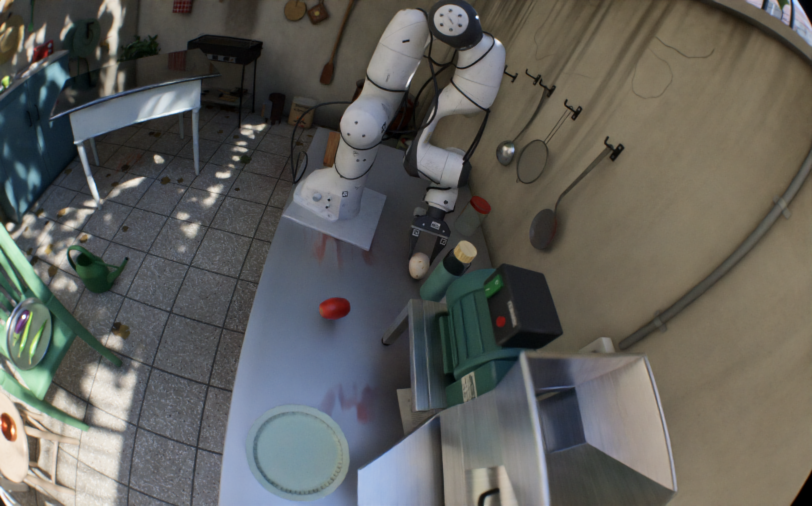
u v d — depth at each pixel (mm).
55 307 494
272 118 2443
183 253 1408
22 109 594
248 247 1615
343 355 669
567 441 358
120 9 1230
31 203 948
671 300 425
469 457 336
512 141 1093
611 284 588
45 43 586
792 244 173
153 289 1205
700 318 350
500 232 1100
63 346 537
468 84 589
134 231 1331
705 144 369
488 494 260
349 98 2580
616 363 327
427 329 572
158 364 1007
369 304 788
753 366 211
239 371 548
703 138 372
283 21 1954
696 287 362
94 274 945
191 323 1206
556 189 844
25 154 760
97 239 1172
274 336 633
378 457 392
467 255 711
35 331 473
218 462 870
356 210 952
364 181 878
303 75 2369
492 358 418
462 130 1648
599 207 667
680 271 417
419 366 515
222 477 390
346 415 577
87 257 981
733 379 243
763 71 179
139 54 1570
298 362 616
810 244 130
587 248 686
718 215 342
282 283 728
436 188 841
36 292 422
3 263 378
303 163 1065
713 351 304
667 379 381
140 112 1136
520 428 240
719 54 284
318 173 900
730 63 262
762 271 235
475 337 460
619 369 347
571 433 358
